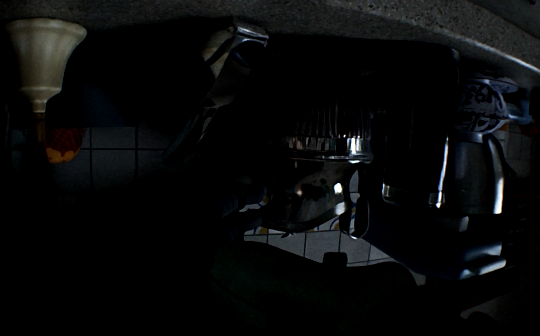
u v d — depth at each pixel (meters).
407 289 0.143
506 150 0.948
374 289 0.147
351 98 0.340
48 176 0.233
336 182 0.366
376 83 0.497
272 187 0.734
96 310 0.447
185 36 0.251
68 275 0.542
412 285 0.146
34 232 0.506
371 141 0.638
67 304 0.447
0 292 0.425
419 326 0.122
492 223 0.973
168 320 0.450
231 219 0.289
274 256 0.183
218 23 0.219
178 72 0.278
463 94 0.290
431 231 0.480
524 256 1.112
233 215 0.294
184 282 0.574
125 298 0.496
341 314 0.150
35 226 0.513
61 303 0.446
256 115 0.698
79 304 0.455
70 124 0.323
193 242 0.704
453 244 0.428
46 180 0.231
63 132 0.394
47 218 0.576
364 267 0.167
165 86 0.299
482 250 0.416
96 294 0.494
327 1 0.177
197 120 0.260
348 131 0.336
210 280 0.202
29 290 0.454
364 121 0.350
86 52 0.317
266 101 0.688
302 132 0.338
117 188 0.643
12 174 0.572
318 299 0.159
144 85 0.616
